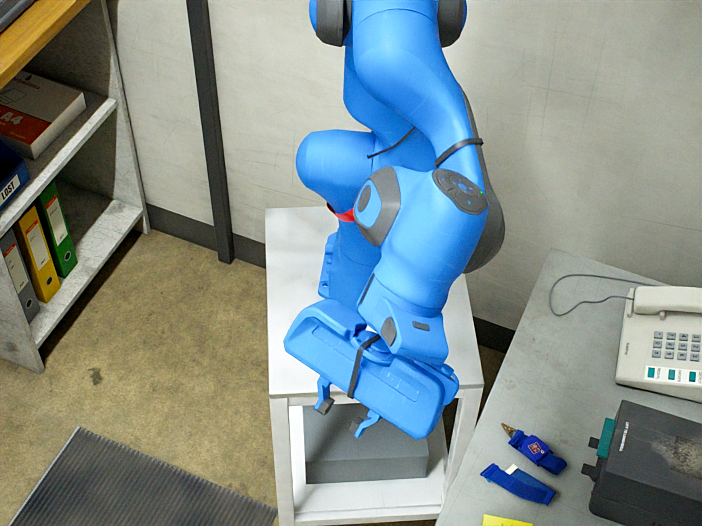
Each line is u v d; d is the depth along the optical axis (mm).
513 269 2507
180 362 2720
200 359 2728
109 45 2479
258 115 2481
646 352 1804
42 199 2524
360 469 2223
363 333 1192
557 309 1900
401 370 1155
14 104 2519
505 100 2141
